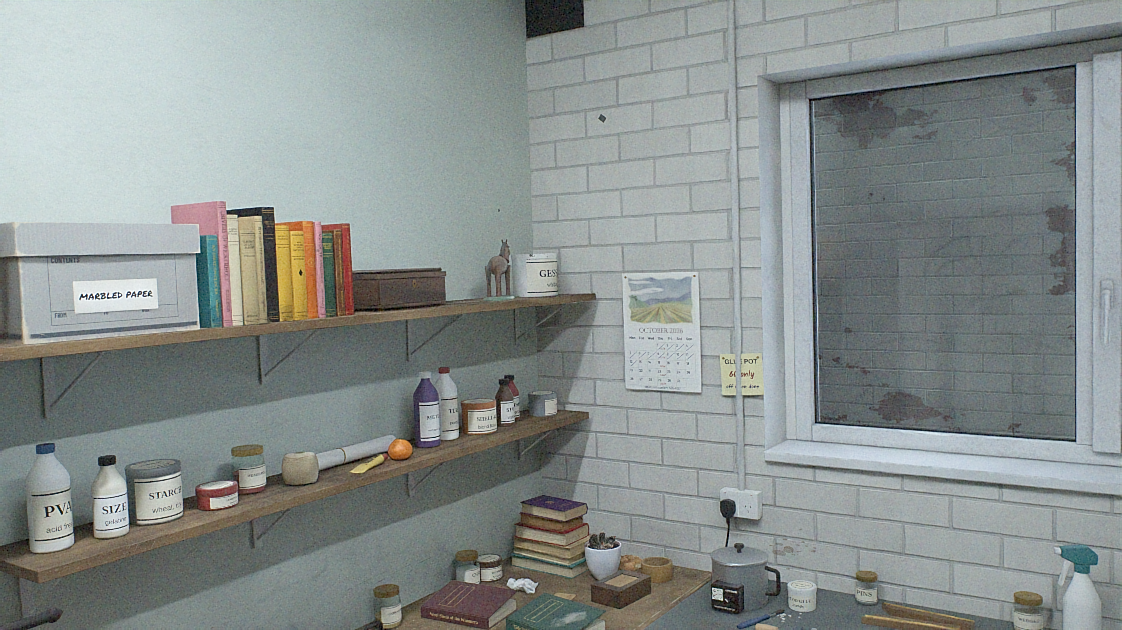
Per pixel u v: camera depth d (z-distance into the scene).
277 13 2.210
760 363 2.643
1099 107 2.273
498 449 2.931
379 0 2.489
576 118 2.953
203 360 2.048
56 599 1.783
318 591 2.324
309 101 2.292
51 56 1.771
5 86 1.702
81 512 1.823
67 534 1.655
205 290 1.795
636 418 2.905
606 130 2.894
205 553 2.055
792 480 2.631
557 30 2.956
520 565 2.871
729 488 2.728
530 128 3.056
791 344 2.782
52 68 1.772
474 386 2.831
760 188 2.632
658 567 2.685
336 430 2.371
